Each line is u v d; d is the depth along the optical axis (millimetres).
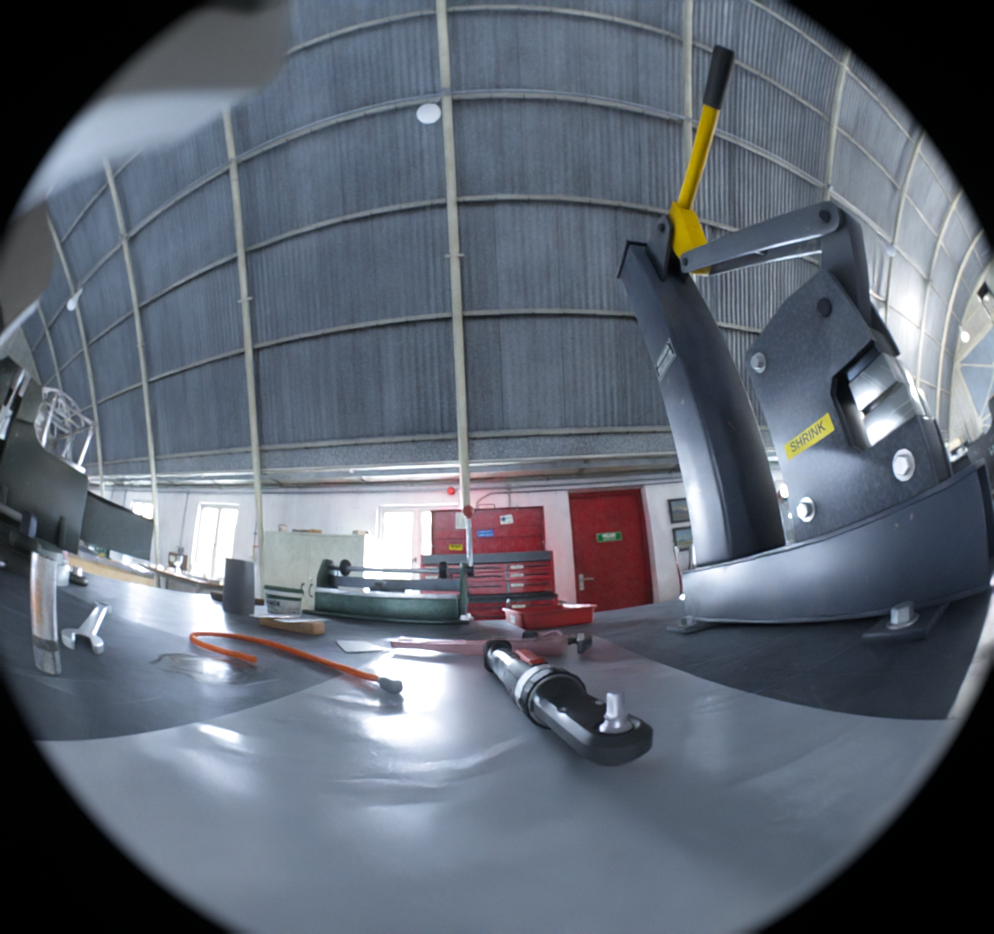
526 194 2662
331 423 3384
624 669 261
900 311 2508
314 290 3013
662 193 2552
